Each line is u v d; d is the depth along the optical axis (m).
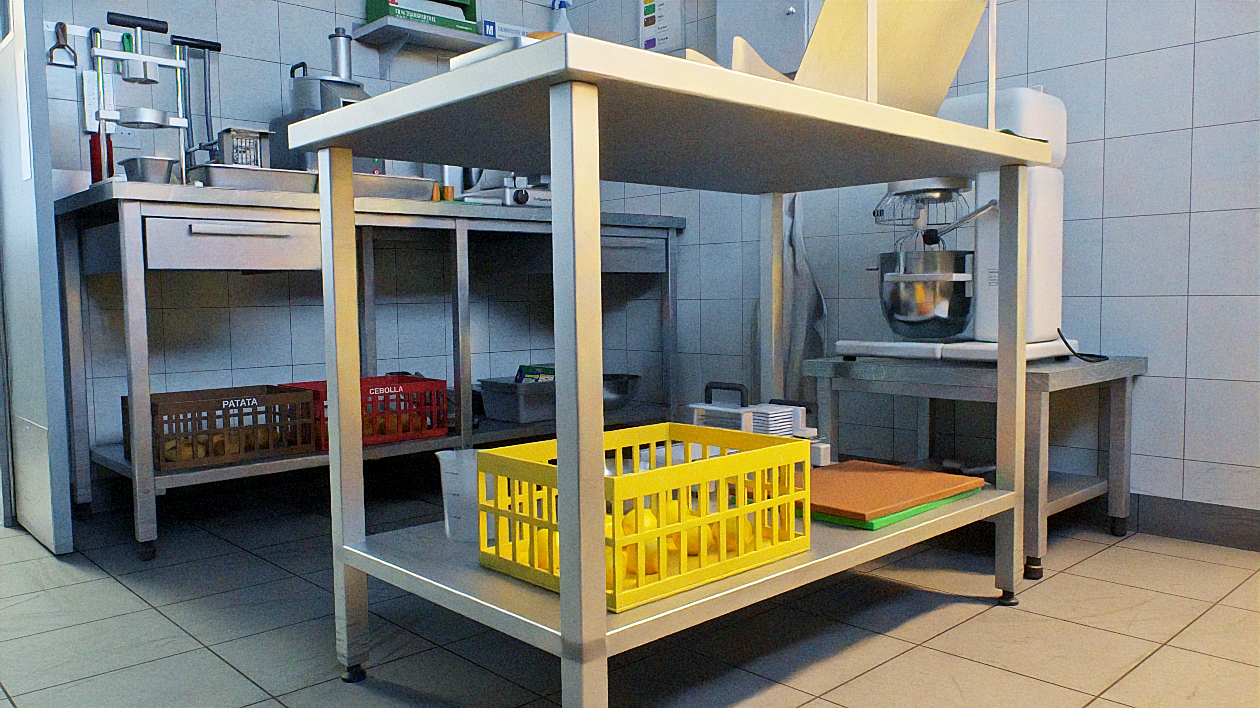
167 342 2.881
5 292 2.550
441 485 3.090
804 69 1.471
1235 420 2.206
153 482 2.242
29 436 2.411
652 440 1.600
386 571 1.393
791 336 3.029
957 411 2.716
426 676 1.539
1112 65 2.358
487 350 3.693
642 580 1.184
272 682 1.524
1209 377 2.240
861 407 2.952
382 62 3.309
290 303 3.141
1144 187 2.320
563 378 1.061
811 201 3.046
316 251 2.507
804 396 3.039
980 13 1.692
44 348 2.230
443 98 1.154
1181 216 2.264
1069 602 1.854
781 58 2.918
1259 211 2.147
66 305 2.620
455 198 3.043
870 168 1.811
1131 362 2.244
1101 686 1.463
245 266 2.380
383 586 2.021
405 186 2.676
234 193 2.321
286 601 1.930
